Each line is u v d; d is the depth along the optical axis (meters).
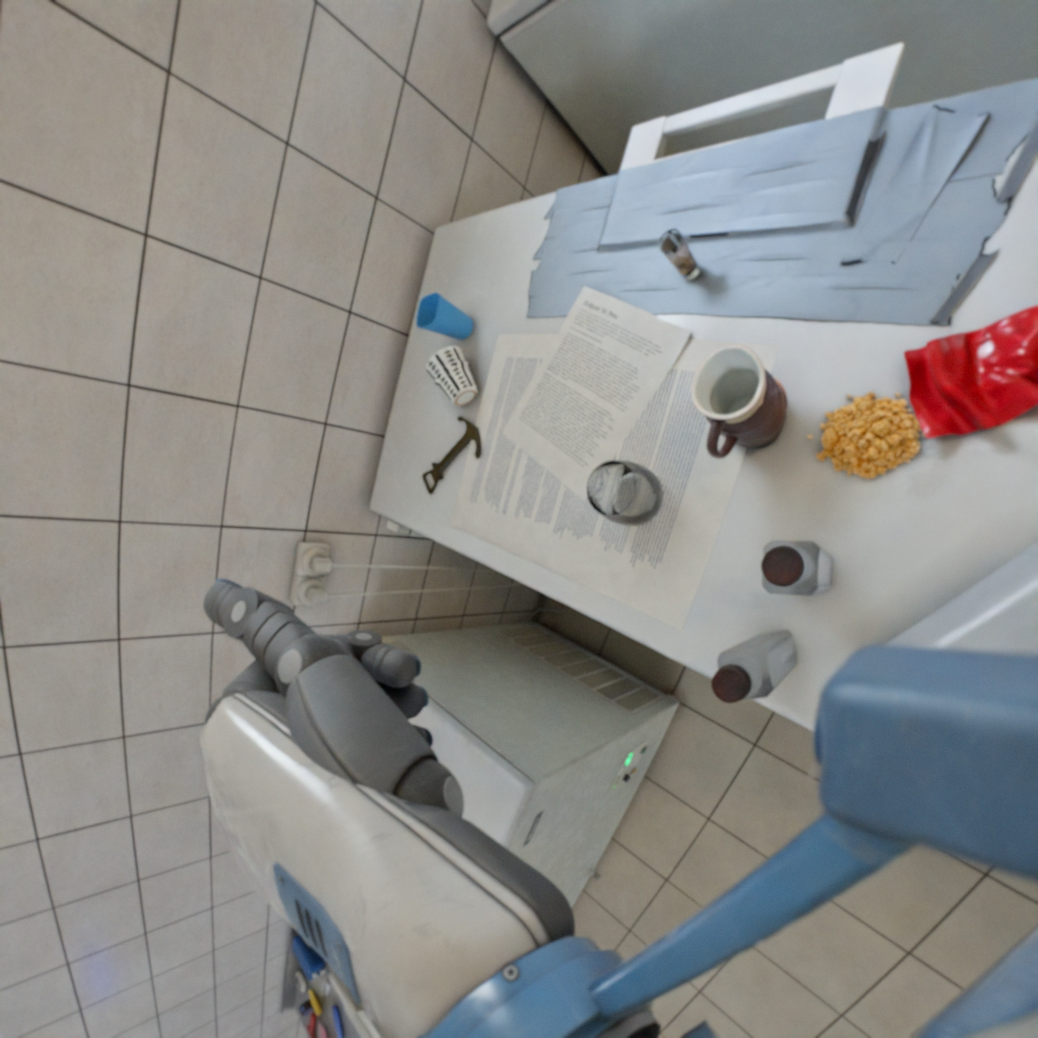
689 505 0.561
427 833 0.115
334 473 1.034
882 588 0.410
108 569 0.780
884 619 0.410
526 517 0.758
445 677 1.133
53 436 0.645
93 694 0.838
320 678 0.154
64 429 0.652
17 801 0.796
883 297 0.388
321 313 0.858
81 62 0.483
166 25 0.517
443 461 0.882
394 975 0.094
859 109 0.376
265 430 0.887
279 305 0.799
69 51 0.471
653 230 0.552
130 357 0.677
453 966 0.091
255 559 0.984
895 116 0.361
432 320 0.817
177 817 1.078
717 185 0.486
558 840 1.087
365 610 1.254
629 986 0.073
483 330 0.809
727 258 0.495
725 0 0.609
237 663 1.048
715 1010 1.275
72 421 0.656
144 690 0.911
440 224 0.933
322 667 0.158
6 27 0.428
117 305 0.633
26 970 0.922
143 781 0.980
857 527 0.425
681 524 0.571
